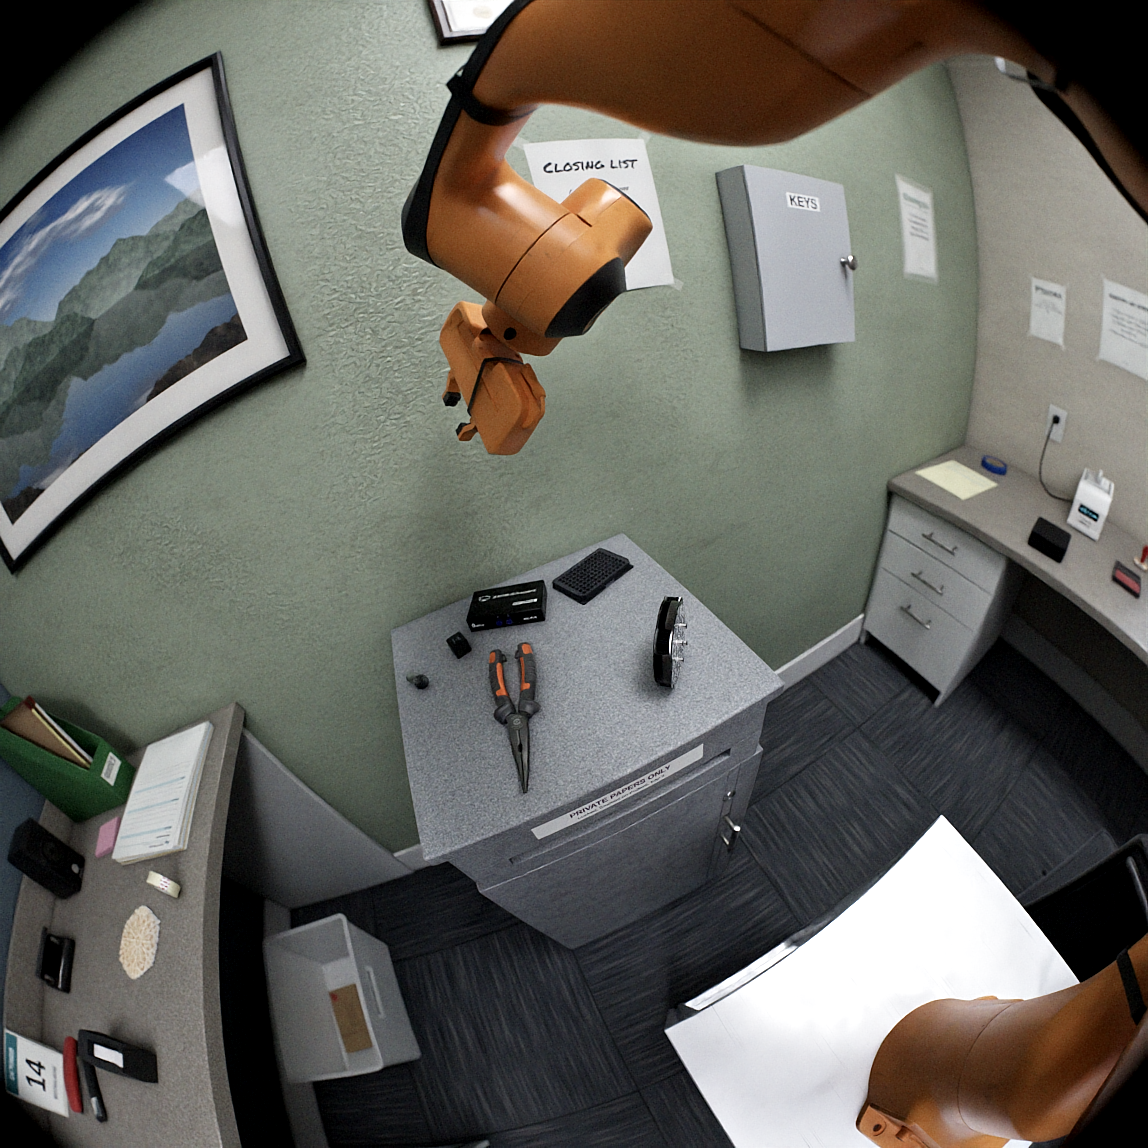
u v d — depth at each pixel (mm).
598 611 705
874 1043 203
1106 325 428
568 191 486
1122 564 566
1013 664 1223
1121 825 537
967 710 1183
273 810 905
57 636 485
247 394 491
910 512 1118
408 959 1038
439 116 356
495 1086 710
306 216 384
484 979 973
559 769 502
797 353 785
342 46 219
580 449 748
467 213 215
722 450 857
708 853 852
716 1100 213
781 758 1322
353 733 896
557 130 417
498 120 133
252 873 1013
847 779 1186
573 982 936
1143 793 531
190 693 684
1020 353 824
